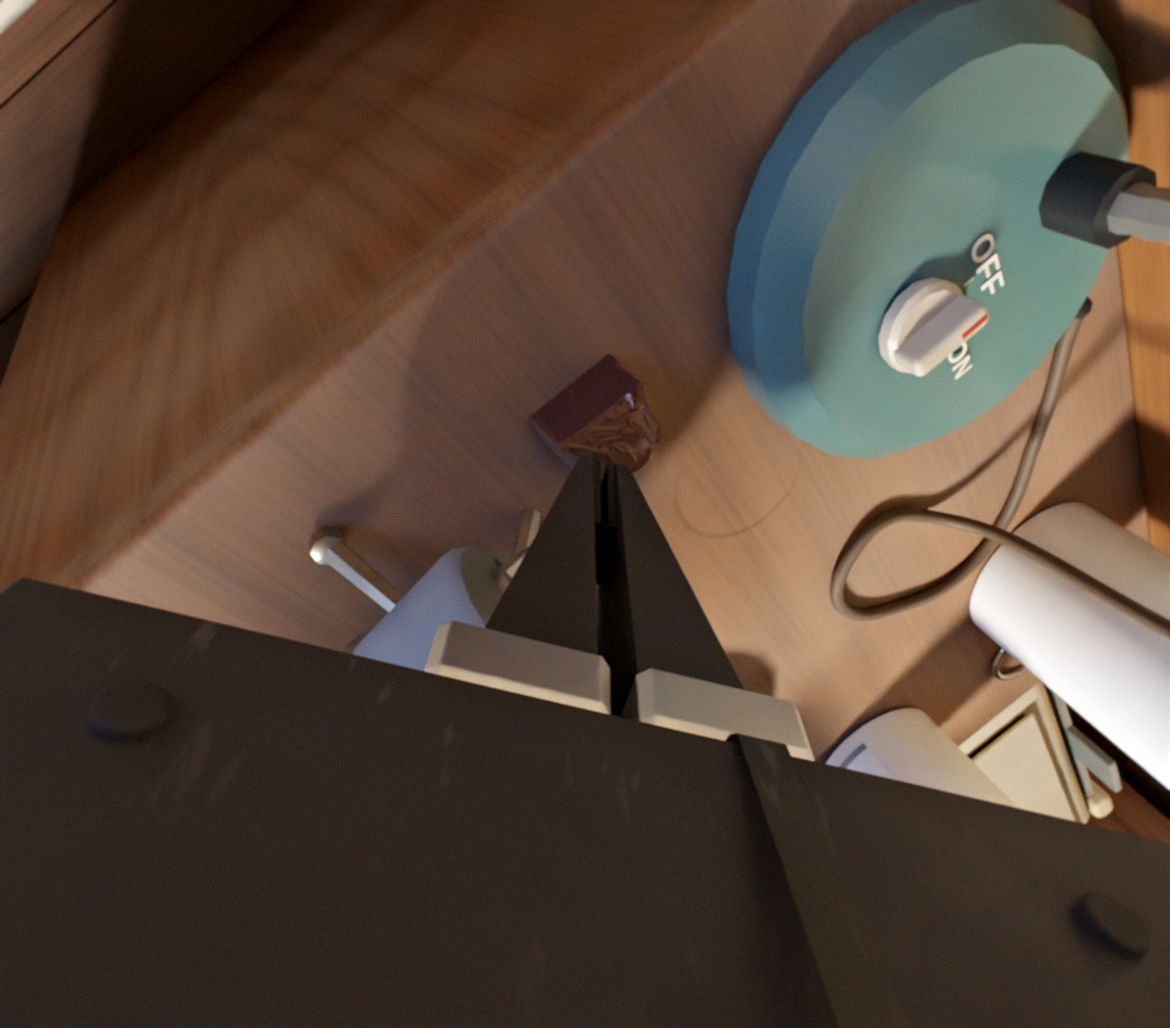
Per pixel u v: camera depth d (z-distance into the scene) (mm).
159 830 59
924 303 228
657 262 227
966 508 349
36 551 256
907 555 350
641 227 220
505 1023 53
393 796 67
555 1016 55
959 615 395
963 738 472
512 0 325
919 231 223
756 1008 59
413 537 244
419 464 232
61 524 258
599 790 74
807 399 244
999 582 371
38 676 68
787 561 320
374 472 227
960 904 74
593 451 224
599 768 77
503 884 63
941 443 319
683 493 278
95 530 239
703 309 242
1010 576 367
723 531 296
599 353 236
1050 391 322
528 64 270
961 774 381
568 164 204
